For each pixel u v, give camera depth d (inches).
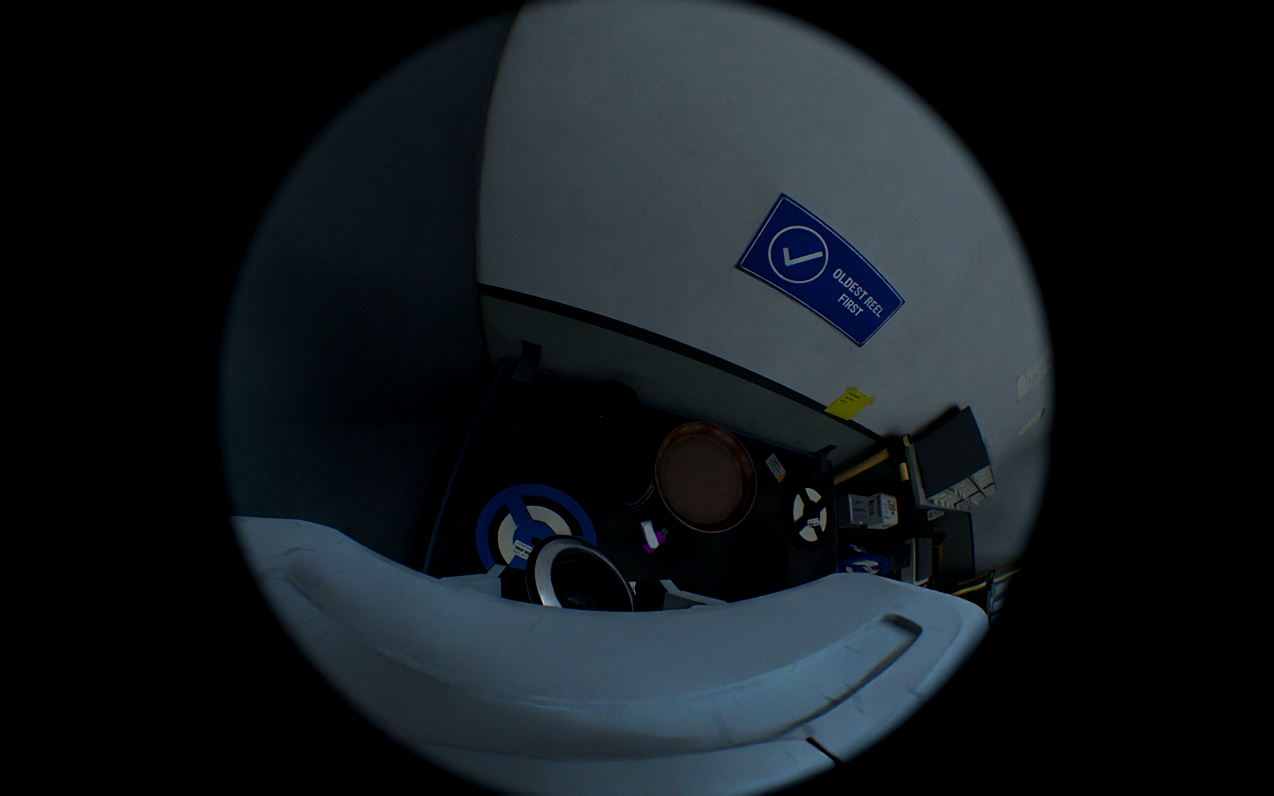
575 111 6.41
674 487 18.09
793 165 6.91
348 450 6.50
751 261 11.46
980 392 11.18
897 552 22.62
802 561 17.58
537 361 20.18
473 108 4.78
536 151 8.07
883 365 14.02
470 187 8.52
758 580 13.70
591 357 19.31
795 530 18.32
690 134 7.00
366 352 6.79
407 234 6.49
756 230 10.13
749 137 6.49
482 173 8.76
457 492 13.76
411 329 9.47
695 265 12.47
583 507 15.92
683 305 14.64
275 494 2.39
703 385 19.78
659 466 18.34
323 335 4.29
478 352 18.47
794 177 7.37
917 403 15.64
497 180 9.21
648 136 7.36
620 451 18.60
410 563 11.80
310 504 4.05
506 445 15.92
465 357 16.50
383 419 8.86
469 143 6.30
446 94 3.10
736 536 17.54
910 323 10.64
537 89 5.25
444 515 12.73
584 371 20.68
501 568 3.54
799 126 5.25
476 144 6.73
